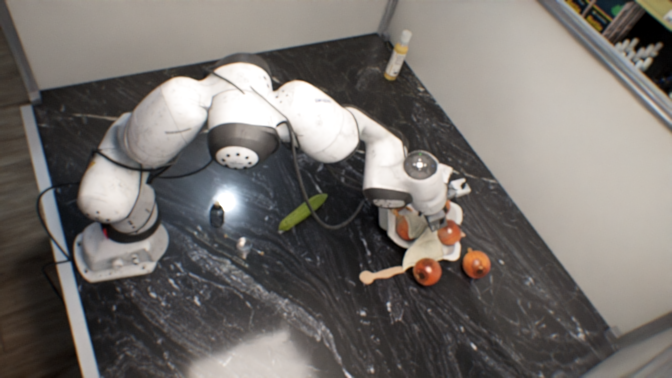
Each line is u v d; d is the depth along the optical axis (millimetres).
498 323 1358
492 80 1570
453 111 1773
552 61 1357
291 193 1465
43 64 1427
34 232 1970
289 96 830
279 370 1165
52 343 1750
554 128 1412
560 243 1506
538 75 1411
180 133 836
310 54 1847
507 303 1401
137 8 1426
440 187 1060
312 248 1373
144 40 1524
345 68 1843
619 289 1365
